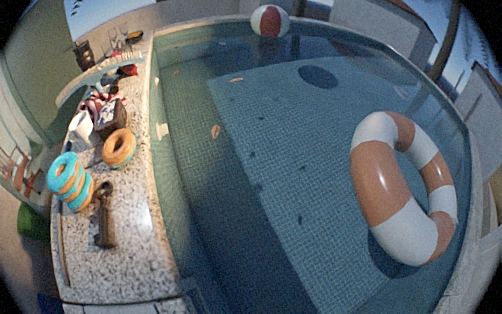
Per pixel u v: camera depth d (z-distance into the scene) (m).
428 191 0.395
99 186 0.276
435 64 1.662
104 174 0.301
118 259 0.214
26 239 0.414
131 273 0.206
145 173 0.312
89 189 0.255
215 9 1.497
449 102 1.108
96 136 0.335
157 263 0.224
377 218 0.307
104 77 0.564
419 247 0.221
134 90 0.472
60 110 1.099
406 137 0.429
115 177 0.300
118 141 0.326
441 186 0.326
